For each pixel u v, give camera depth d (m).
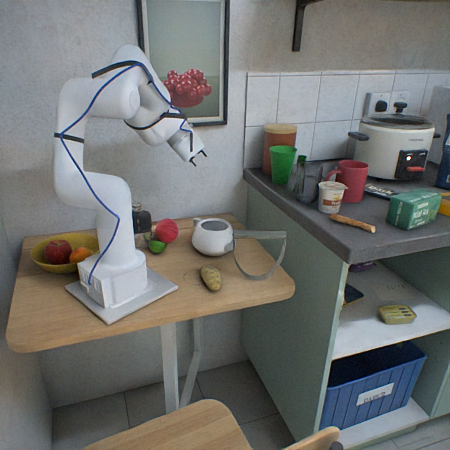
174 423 0.982
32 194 1.185
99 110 0.837
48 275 1.037
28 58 1.035
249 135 1.322
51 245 1.049
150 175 1.278
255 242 1.223
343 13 1.260
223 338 1.701
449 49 1.448
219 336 1.688
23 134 1.108
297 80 1.295
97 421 1.511
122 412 1.549
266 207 1.281
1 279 1.063
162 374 1.672
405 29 1.355
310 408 1.185
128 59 0.828
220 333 1.682
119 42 1.089
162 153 1.260
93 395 1.597
